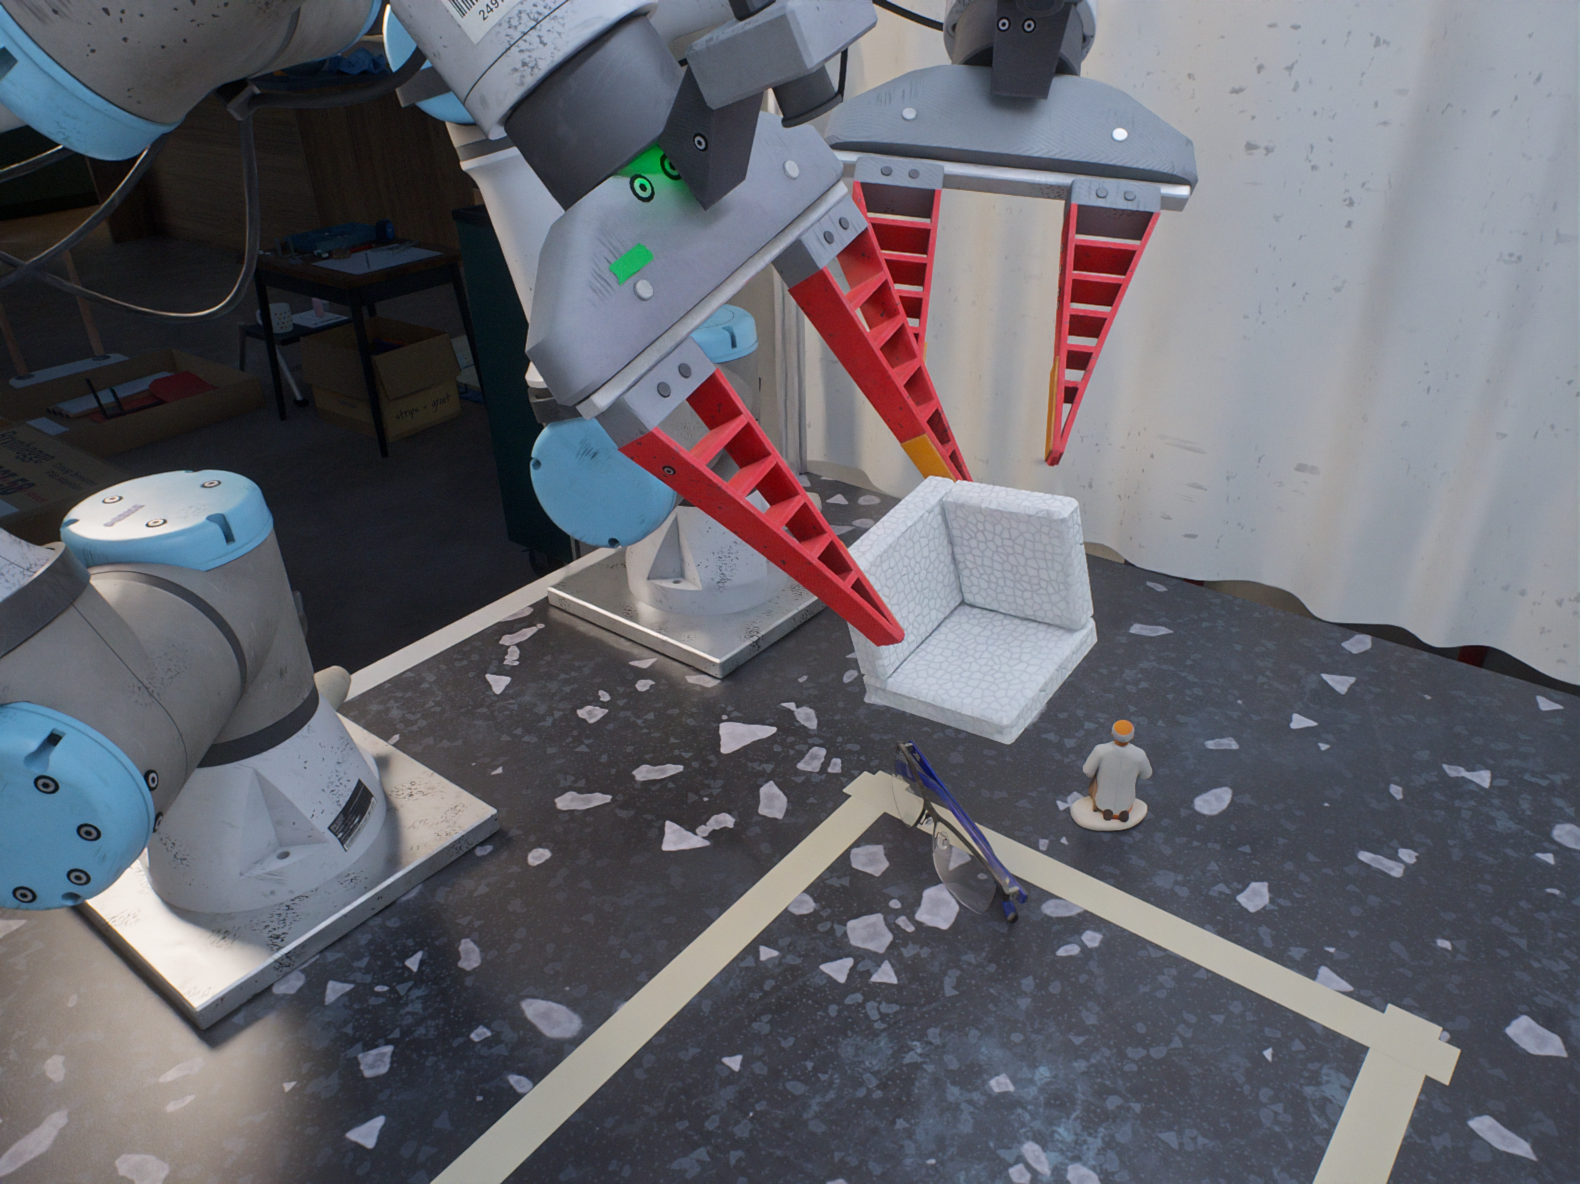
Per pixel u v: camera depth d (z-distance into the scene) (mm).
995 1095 508
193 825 577
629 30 313
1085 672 798
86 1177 483
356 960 584
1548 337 701
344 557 2987
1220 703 763
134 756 437
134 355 4562
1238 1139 487
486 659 831
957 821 666
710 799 688
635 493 676
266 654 562
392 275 3407
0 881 435
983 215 916
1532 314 701
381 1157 488
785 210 360
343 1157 489
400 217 5369
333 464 3536
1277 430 840
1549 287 689
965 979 565
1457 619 804
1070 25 453
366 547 3035
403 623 2685
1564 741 719
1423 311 730
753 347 794
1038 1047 529
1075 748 724
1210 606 873
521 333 2413
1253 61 733
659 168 329
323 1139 496
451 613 2721
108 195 6288
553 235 316
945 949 582
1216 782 692
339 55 5105
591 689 794
